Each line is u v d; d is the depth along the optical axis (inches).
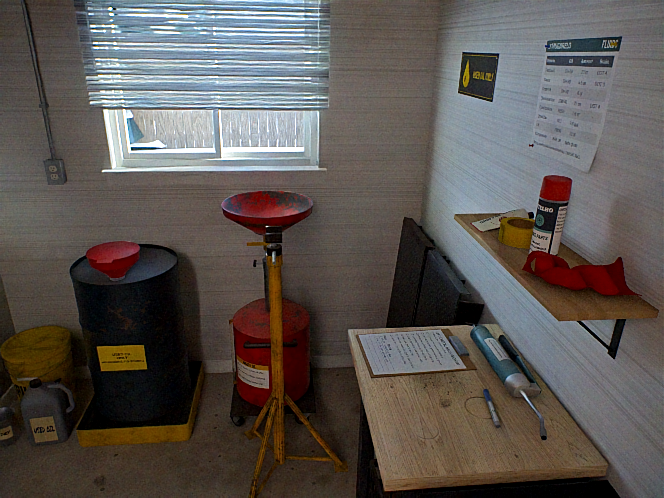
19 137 90.56
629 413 42.35
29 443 92.71
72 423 96.29
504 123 64.59
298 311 95.63
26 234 97.47
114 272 81.92
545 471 44.11
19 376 94.51
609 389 44.89
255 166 98.67
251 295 107.32
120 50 85.79
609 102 44.05
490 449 45.94
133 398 90.51
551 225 45.87
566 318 38.03
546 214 45.76
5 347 96.03
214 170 95.03
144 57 86.20
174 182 95.95
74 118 90.24
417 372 56.43
